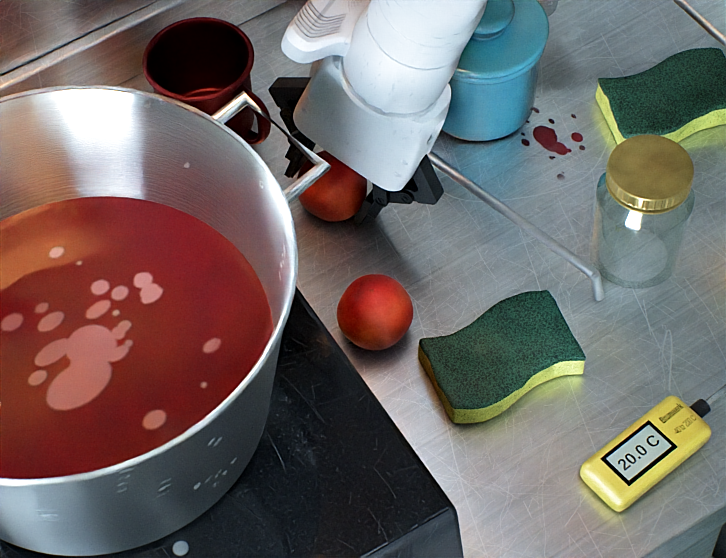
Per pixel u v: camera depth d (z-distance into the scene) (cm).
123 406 99.8
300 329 110.2
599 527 108.7
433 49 100.8
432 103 108.1
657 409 111.7
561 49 134.1
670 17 135.6
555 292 120.0
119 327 103.1
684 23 135.1
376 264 122.3
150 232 107.6
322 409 106.4
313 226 124.7
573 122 129.4
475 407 111.8
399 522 101.4
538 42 122.6
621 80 128.3
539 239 119.9
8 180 106.8
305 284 121.5
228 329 102.8
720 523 112.4
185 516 100.0
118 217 108.5
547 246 119.5
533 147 128.2
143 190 108.5
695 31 134.5
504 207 121.8
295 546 100.8
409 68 102.8
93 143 106.0
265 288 103.9
